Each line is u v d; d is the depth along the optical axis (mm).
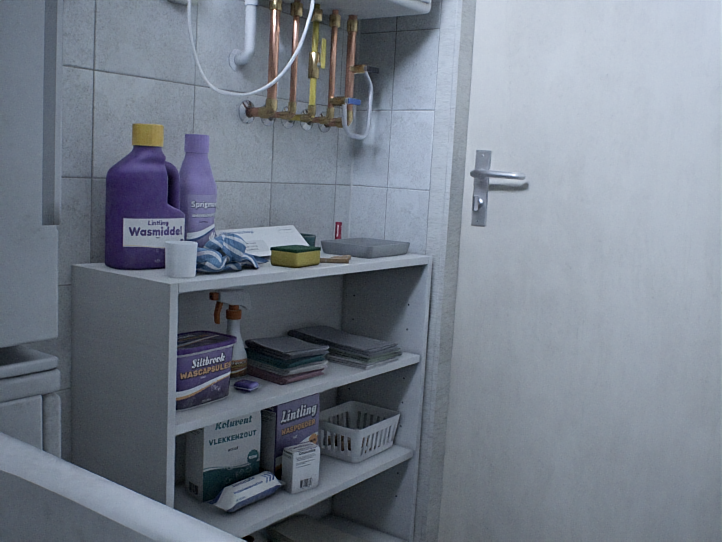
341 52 2041
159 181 1447
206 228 1600
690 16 1669
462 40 1928
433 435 2047
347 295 2127
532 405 1953
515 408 1981
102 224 1517
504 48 1928
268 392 1597
